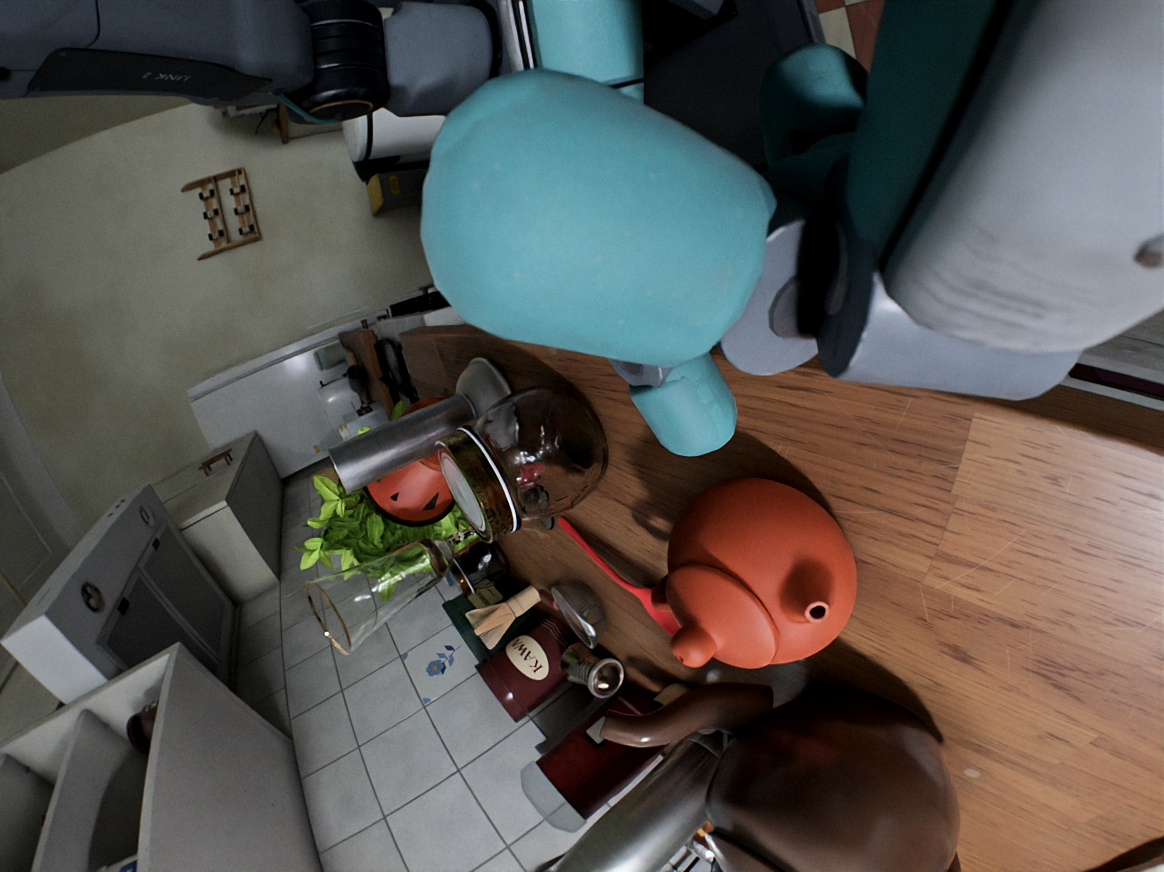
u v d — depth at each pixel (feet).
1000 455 0.257
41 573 2.726
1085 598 0.198
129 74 0.284
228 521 2.657
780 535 0.387
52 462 3.341
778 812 0.339
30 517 2.824
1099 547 0.183
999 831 0.286
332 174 5.936
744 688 0.560
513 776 1.502
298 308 6.350
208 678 1.242
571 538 1.139
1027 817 0.245
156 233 4.023
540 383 0.888
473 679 2.063
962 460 0.292
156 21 0.236
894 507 0.372
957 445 0.292
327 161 5.771
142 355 4.419
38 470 3.111
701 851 0.782
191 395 3.983
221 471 3.391
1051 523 0.224
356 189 6.364
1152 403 0.213
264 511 3.641
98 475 4.083
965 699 0.337
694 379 0.249
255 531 3.064
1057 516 0.218
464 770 1.539
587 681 1.284
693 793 0.775
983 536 0.290
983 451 0.271
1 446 2.415
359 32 0.727
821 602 0.324
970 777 0.337
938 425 0.303
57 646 0.711
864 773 0.320
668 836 0.692
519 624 1.930
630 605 1.028
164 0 0.224
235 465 3.432
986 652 0.305
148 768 0.603
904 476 0.351
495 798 1.399
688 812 0.739
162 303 4.478
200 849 0.540
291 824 1.064
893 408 0.337
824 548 0.372
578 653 1.384
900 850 0.234
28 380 2.801
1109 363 0.329
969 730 0.335
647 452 0.694
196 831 0.582
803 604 0.337
